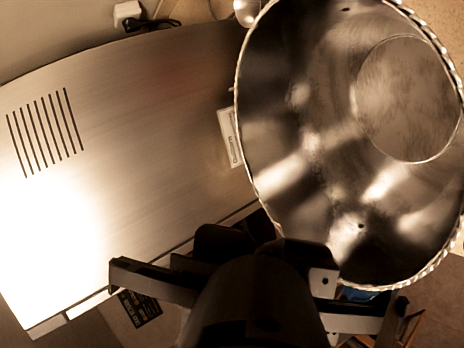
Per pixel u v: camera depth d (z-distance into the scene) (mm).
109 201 346
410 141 284
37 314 292
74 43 667
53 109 285
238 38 429
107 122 331
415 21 90
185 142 401
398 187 271
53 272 306
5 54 467
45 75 272
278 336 51
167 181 392
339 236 253
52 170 295
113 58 322
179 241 415
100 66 313
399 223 219
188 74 388
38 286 293
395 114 291
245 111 263
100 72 315
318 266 115
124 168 353
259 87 255
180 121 392
